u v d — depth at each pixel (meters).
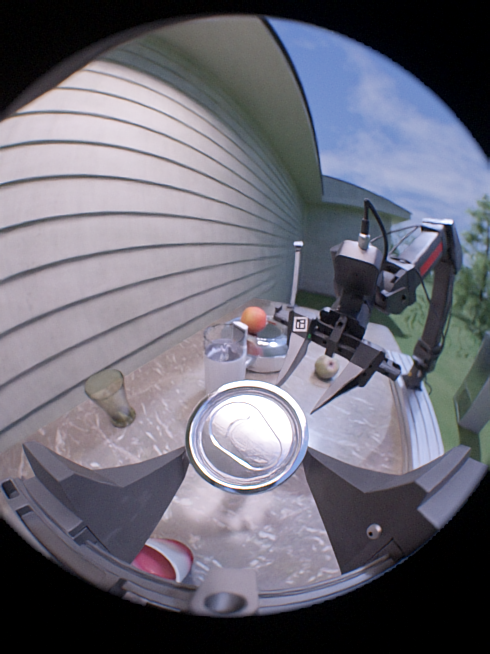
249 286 1.326
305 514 0.127
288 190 1.921
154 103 0.264
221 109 0.526
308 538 0.081
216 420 0.079
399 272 0.169
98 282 0.398
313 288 4.099
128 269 0.477
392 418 0.253
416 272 0.154
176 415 0.338
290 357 0.155
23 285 0.208
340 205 2.948
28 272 0.215
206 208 0.714
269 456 0.061
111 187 0.338
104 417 0.295
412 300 0.172
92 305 0.399
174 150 0.453
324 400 0.116
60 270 0.294
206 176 0.653
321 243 3.612
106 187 0.325
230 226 0.932
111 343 0.472
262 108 0.658
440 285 0.180
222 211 0.825
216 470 0.060
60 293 0.303
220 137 0.619
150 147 0.369
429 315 0.226
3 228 0.118
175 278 0.672
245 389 0.088
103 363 0.447
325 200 2.949
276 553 0.067
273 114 0.717
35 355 0.249
